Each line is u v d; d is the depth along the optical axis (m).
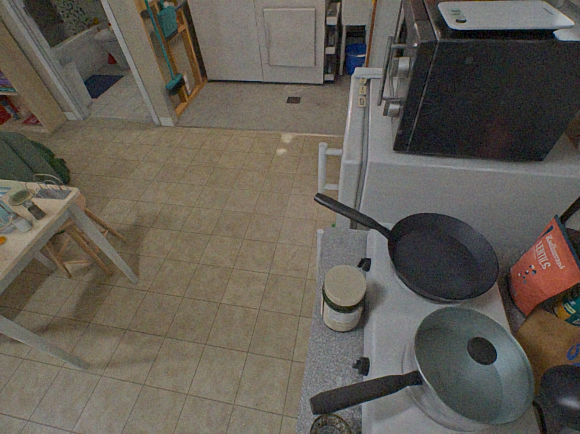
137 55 2.503
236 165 2.512
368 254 0.759
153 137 2.859
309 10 2.814
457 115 0.628
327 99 3.161
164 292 1.764
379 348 0.568
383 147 0.757
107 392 1.429
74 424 1.351
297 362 1.473
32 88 2.774
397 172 0.734
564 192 0.689
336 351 0.639
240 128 2.882
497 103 0.595
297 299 1.691
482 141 0.660
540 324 0.647
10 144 1.866
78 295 1.782
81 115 3.108
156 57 2.746
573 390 0.386
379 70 1.019
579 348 0.572
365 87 0.967
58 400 1.418
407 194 0.781
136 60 2.538
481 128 0.639
